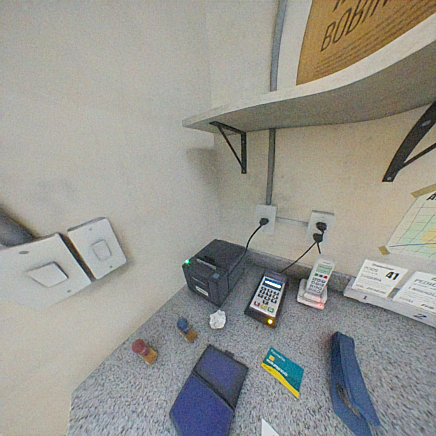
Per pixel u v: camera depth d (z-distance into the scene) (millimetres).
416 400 213
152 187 356
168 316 381
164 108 319
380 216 331
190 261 428
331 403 203
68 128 186
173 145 378
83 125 199
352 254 416
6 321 181
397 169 263
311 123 315
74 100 186
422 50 128
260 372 248
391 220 320
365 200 339
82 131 200
